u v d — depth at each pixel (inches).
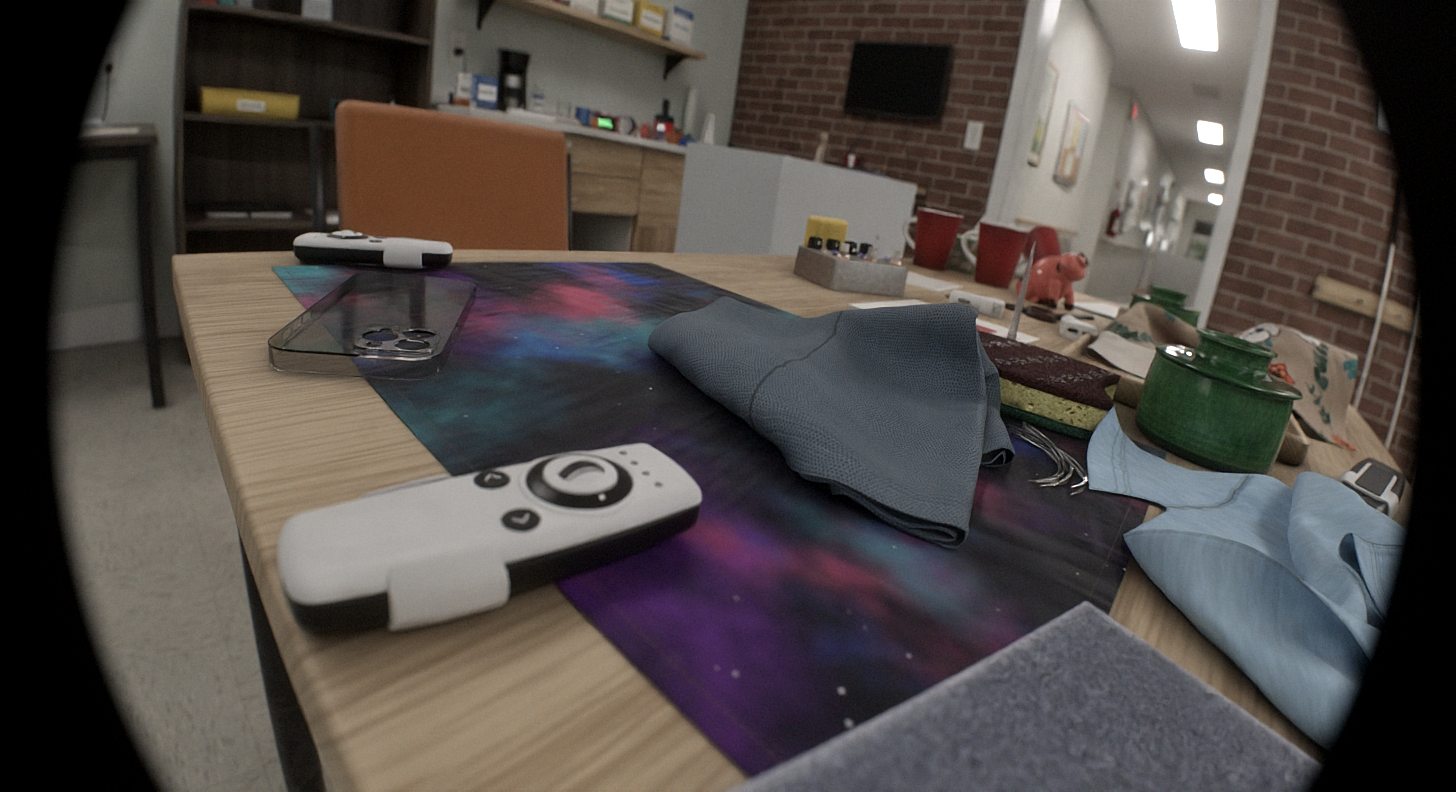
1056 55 158.83
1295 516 10.02
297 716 19.73
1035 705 5.50
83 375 65.64
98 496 46.95
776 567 7.56
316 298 14.18
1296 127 83.47
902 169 131.28
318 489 7.29
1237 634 6.83
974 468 10.76
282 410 8.92
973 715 5.30
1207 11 144.71
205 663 35.99
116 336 76.53
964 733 5.11
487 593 5.74
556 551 6.28
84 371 66.63
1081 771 4.84
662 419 11.18
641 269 24.91
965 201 122.81
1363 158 76.64
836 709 5.61
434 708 4.85
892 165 132.75
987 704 5.47
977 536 9.14
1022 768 4.83
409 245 17.91
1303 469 15.34
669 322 14.72
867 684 5.98
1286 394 12.88
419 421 9.43
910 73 125.73
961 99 120.90
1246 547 7.62
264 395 9.24
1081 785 4.70
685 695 5.48
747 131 158.97
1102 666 6.14
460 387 10.92
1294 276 86.42
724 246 75.85
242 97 73.49
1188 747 5.17
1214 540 7.94
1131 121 257.52
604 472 7.55
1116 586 8.36
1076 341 22.58
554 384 11.84
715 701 5.48
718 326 14.85
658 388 12.62
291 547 5.19
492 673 5.33
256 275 15.20
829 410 11.43
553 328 15.25
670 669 5.74
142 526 45.73
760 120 155.74
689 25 135.22
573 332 15.23
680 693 5.49
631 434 10.37
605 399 11.59
